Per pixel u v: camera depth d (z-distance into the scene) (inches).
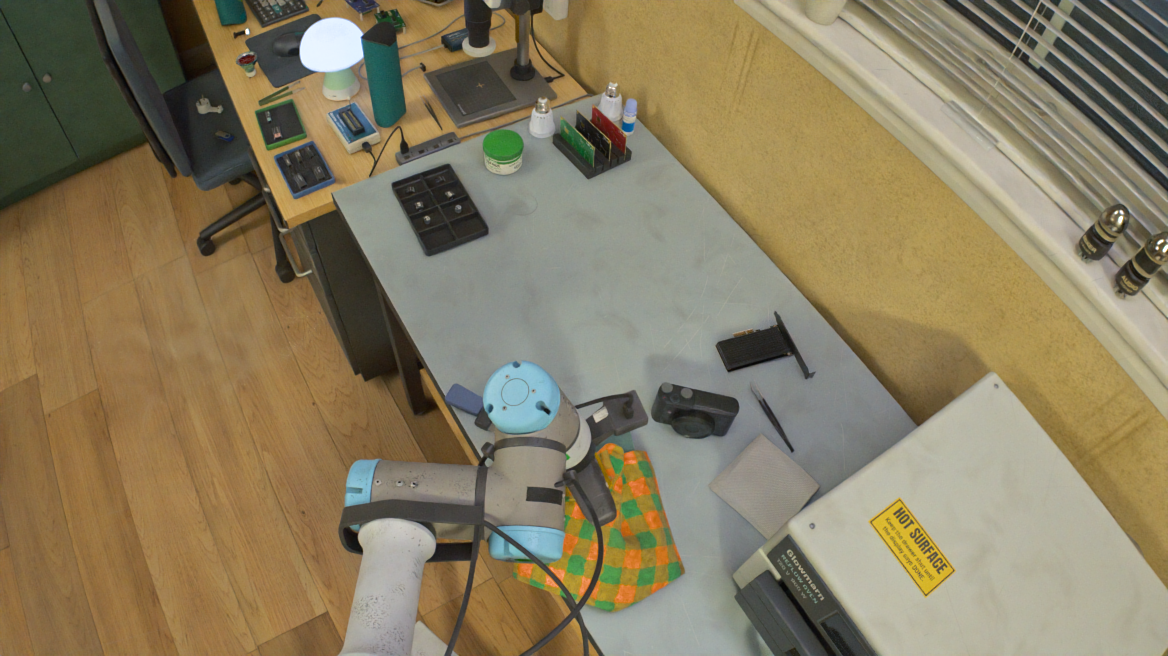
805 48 37.22
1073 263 27.05
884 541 27.33
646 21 49.51
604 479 29.92
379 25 49.31
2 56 68.72
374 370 73.02
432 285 44.02
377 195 47.84
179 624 58.90
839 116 38.05
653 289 45.11
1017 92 29.73
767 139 44.17
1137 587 26.36
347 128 53.22
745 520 37.12
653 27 49.13
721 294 45.30
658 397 38.18
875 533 27.53
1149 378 26.54
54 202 85.87
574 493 28.66
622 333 43.11
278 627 60.08
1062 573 26.73
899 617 25.60
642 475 36.22
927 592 26.18
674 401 37.85
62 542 61.39
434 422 73.12
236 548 63.72
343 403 73.42
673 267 46.21
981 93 30.09
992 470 29.39
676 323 43.81
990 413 31.04
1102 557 27.16
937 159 32.84
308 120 55.05
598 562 19.56
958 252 34.71
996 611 25.78
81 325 75.59
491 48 53.97
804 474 38.29
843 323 45.24
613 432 28.40
